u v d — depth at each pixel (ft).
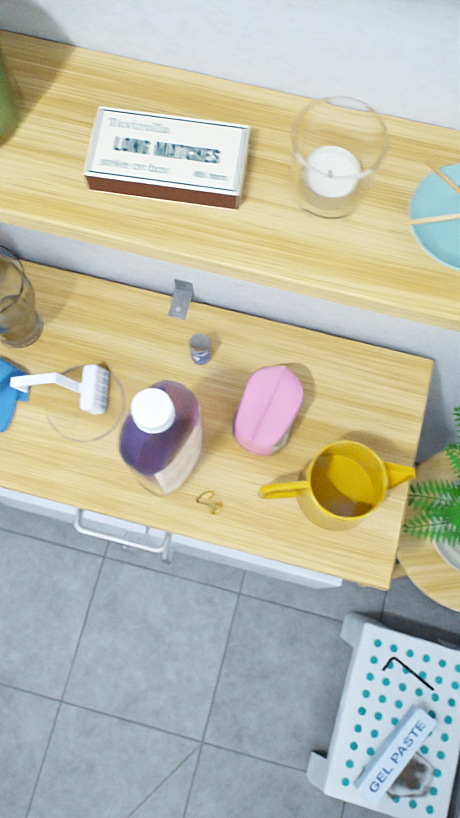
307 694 4.852
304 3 1.515
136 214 1.693
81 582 5.047
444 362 3.155
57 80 1.790
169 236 1.678
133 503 2.894
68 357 3.055
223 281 2.948
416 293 1.638
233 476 2.921
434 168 1.644
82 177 1.719
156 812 4.670
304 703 4.837
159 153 1.656
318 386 3.018
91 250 2.995
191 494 2.903
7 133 1.719
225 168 1.646
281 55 1.673
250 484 2.912
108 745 4.774
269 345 3.066
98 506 2.892
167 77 1.791
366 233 1.678
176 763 4.745
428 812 4.221
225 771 4.731
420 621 4.971
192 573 5.060
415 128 1.750
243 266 1.658
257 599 5.013
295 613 4.988
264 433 2.723
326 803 4.680
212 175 1.641
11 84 1.660
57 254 3.128
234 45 1.681
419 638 4.508
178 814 4.666
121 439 2.265
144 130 1.672
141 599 5.016
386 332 3.010
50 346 3.069
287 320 3.163
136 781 4.718
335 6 1.502
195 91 1.780
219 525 2.870
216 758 4.752
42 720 4.816
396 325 2.919
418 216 1.646
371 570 2.823
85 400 2.896
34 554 5.098
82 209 1.697
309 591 5.025
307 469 2.652
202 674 4.887
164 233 1.680
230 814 4.665
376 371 3.034
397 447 2.949
